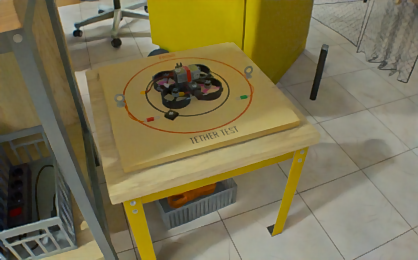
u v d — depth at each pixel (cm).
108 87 86.9
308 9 174.8
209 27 136.8
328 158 132.9
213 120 77.0
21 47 40.5
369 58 195.2
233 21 124.9
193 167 69.9
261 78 90.1
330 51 199.9
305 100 161.7
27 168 96.1
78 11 248.8
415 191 119.6
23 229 69.7
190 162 70.9
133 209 70.5
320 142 139.8
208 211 114.1
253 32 123.4
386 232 106.8
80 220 88.1
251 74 91.5
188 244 105.0
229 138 72.6
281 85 170.9
